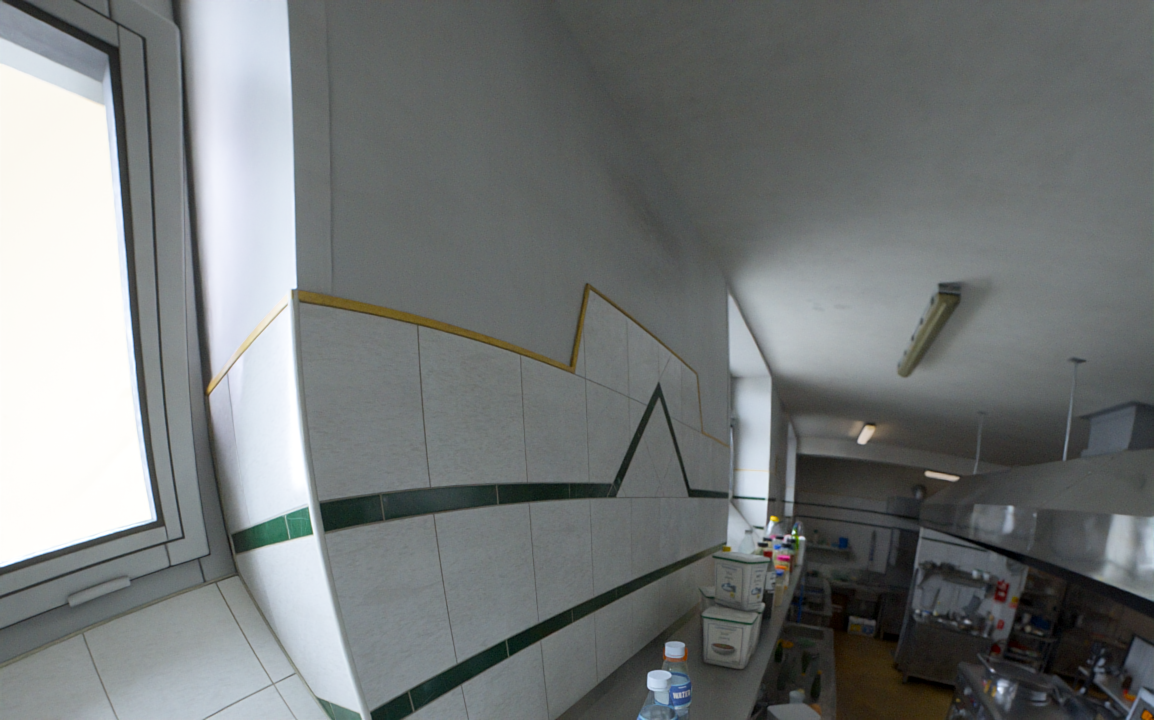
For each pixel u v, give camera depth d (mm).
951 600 4557
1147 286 441
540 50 241
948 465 4348
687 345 1046
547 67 266
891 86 272
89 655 295
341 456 335
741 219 823
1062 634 4723
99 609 307
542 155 356
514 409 527
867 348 1723
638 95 389
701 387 1227
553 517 683
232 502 408
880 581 6583
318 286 236
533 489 617
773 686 2817
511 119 283
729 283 1279
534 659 731
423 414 403
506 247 398
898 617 6125
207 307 279
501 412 507
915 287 982
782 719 2204
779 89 338
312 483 317
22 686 226
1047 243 497
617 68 325
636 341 769
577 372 626
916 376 1949
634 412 843
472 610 568
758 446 2826
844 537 6497
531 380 536
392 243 273
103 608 312
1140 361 761
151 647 357
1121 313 593
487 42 190
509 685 683
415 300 333
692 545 1421
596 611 896
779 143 483
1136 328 615
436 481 452
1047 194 360
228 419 339
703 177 645
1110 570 716
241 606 464
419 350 362
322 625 407
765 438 2771
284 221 187
